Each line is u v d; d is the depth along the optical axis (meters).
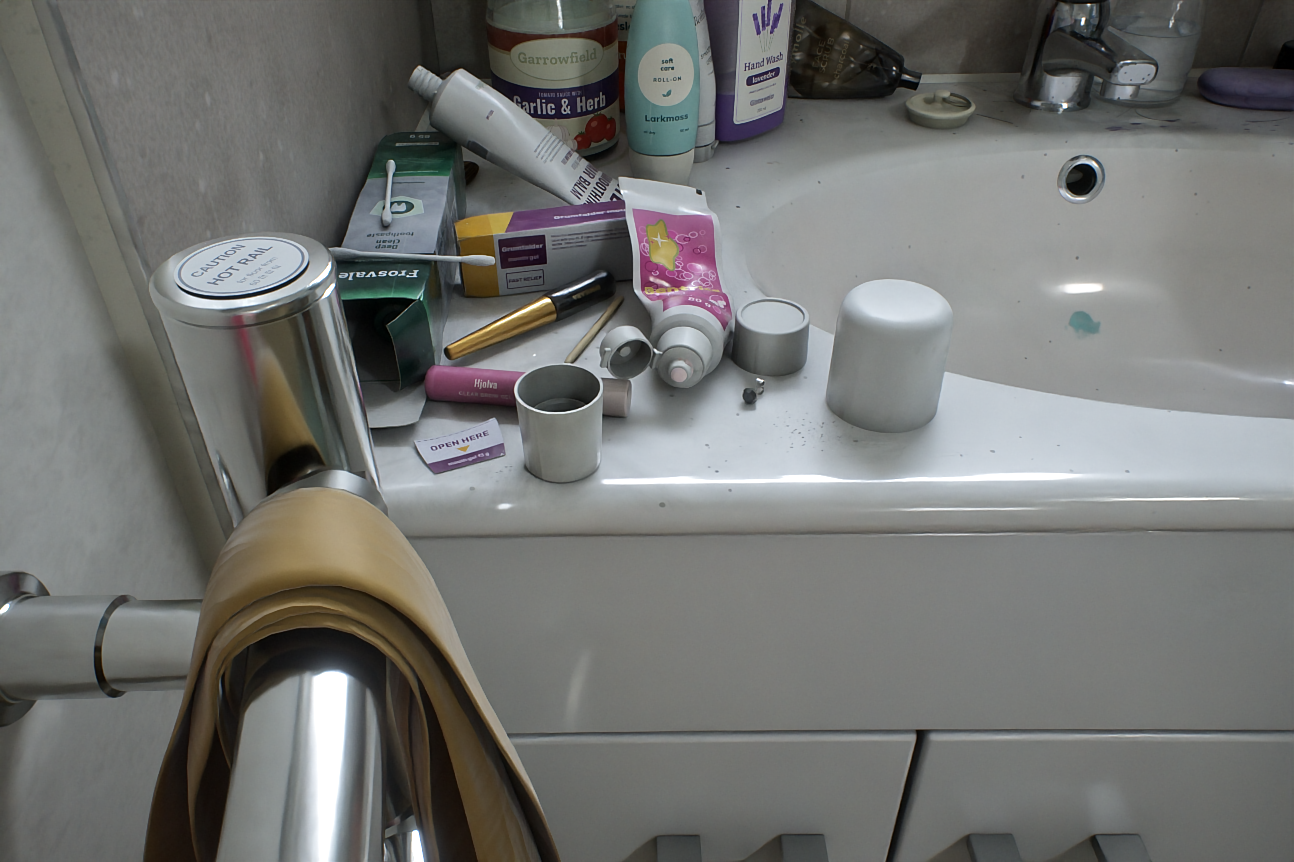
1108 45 0.627
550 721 0.474
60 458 0.275
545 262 0.491
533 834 0.259
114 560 0.302
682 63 0.548
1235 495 0.377
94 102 0.276
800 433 0.405
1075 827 0.531
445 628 0.192
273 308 0.176
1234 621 0.435
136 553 0.315
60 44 0.259
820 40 0.717
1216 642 0.444
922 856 0.547
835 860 0.549
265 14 0.403
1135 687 0.462
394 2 0.618
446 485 0.379
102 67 0.281
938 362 0.391
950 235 0.666
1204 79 0.718
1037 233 0.678
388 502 0.375
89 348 0.290
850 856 0.547
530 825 0.256
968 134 0.672
